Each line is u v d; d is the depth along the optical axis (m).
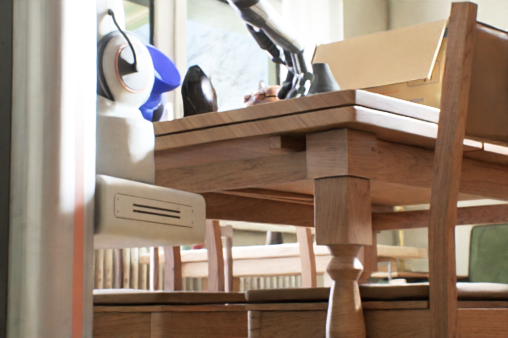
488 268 5.807
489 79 1.703
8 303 1.258
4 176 1.280
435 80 2.298
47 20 1.296
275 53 2.037
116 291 2.136
